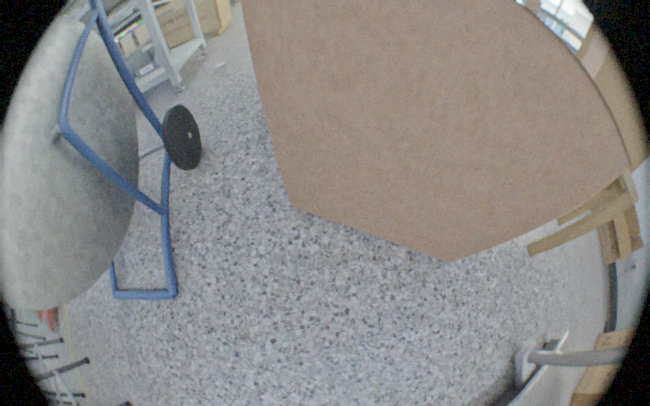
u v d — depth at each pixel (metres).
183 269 0.348
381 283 0.357
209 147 0.481
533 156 0.096
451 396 0.242
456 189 0.185
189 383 0.244
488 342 0.289
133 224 0.380
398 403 0.251
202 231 0.385
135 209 0.398
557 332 0.245
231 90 0.602
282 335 0.313
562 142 0.063
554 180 0.092
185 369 0.257
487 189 0.160
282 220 0.402
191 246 0.370
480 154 0.133
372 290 0.351
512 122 0.090
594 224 0.126
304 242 0.385
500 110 0.090
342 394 0.265
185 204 0.409
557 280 0.330
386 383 0.273
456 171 0.165
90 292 0.273
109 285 0.300
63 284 0.070
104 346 0.216
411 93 0.120
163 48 0.400
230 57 0.763
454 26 0.060
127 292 0.288
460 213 0.216
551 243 0.285
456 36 0.065
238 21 1.309
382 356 0.298
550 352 0.142
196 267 0.353
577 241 0.393
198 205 0.409
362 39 0.096
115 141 0.208
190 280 0.340
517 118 0.084
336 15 0.083
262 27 0.097
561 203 0.100
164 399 0.205
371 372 0.285
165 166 0.355
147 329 0.279
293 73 0.137
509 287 0.342
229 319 0.317
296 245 0.382
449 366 0.278
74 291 0.088
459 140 0.134
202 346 0.287
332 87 0.142
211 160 0.462
